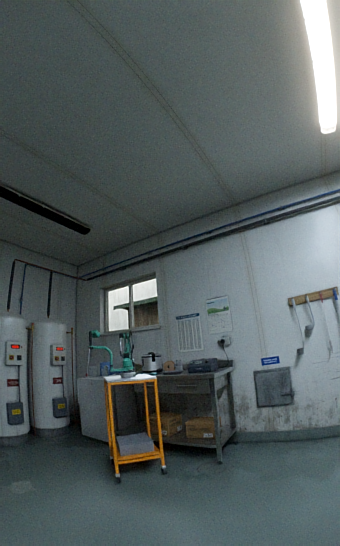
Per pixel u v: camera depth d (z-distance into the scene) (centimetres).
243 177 251.3
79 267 445.3
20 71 110.8
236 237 290.1
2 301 298.2
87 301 406.7
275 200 274.1
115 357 341.3
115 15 91.6
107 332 376.0
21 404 222.1
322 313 216.4
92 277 401.3
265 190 275.6
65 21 88.3
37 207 247.4
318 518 76.0
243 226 278.8
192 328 289.0
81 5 81.3
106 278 394.5
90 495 126.0
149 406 290.1
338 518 70.1
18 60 102.8
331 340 198.5
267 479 133.7
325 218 236.6
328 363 200.0
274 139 198.2
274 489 118.1
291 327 229.8
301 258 241.9
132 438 187.1
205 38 111.1
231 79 141.1
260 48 116.1
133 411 287.2
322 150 208.5
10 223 281.4
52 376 277.5
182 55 122.6
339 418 177.4
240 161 226.9
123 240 370.0
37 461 171.7
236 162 228.2
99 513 104.6
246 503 108.9
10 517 81.3
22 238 323.3
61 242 352.1
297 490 109.4
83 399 273.6
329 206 236.6
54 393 270.8
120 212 296.8
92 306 396.3
